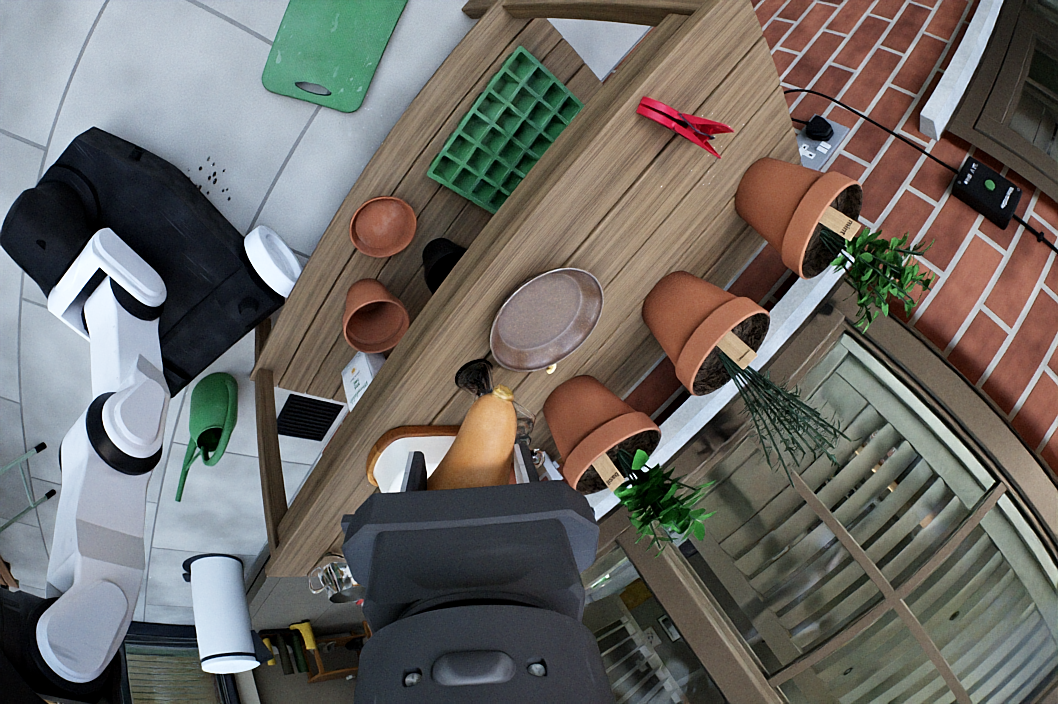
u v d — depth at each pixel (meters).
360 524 0.169
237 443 1.363
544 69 0.746
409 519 0.169
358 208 0.801
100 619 0.250
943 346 0.439
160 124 0.662
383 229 0.879
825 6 0.652
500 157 0.854
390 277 0.978
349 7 0.689
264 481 0.737
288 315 0.907
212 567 1.655
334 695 2.778
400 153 0.791
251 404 1.290
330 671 2.685
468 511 0.175
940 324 0.448
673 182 0.448
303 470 1.627
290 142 0.856
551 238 0.426
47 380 0.811
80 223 0.509
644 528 0.543
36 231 0.414
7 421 0.763
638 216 0.460
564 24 0.936
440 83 0.726
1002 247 0.379
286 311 0.898
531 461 0.235
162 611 1.857
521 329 0.490
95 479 0.377
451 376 0.496
